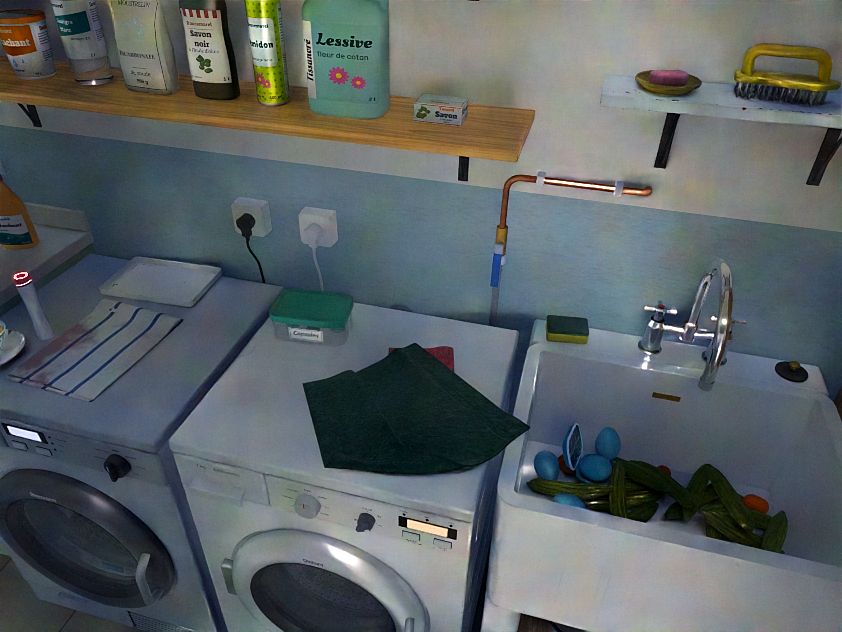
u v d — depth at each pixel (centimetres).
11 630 176.9
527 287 151.4
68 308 156.4
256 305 158.8
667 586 110.3
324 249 161.2
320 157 146.6
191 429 123.9
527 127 118.5
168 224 170.4
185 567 146.0
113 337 146.4
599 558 110.9
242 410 128.5
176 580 152.3
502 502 110.7
